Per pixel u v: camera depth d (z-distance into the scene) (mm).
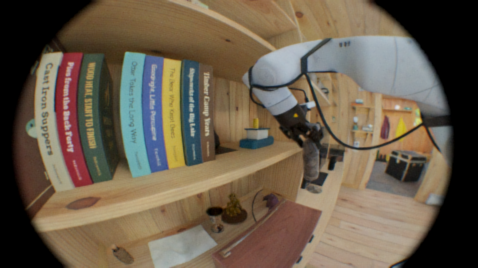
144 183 152
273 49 232
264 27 359
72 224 58
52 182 77
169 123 203
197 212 466
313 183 713
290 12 312
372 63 67
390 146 2234
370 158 1194
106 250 204
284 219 281
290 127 324
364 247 477
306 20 431
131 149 161
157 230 352
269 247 195
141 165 174
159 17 103
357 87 1161
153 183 155
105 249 203
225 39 190
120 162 239
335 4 323
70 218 58
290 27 336
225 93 464
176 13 102
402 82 53
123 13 71
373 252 393
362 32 497
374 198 1033
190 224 425
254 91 267
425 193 532
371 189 1244
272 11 255
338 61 141
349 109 1330
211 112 246
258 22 329
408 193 832
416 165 951
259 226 248
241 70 362
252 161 258
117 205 97
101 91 130
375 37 51
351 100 1277
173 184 156
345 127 1426
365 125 1207
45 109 63
